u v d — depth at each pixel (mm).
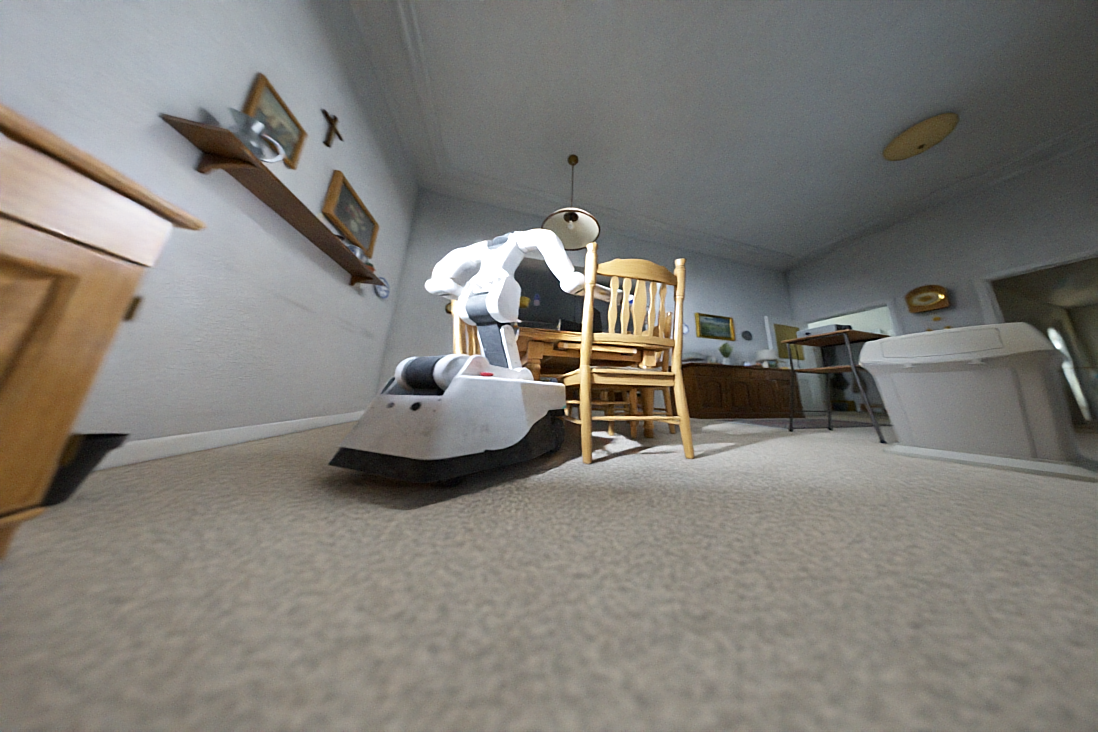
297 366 1313
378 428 619
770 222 3195
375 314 2064
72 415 348
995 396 891
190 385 861
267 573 304
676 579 308
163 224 420
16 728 163
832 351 6399
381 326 2187
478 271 2736
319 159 1325
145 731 163
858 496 588
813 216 3076
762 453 1034
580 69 1734
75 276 340
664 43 1598
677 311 1044
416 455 530
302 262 1280
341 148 1481
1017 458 848
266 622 240
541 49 1637
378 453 576
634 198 2852
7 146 286
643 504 521
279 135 1077
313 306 1383
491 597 275
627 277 967
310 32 1196
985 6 1423
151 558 327
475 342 1818
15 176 292
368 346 2003
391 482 618
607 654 217
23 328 311
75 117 589
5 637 221
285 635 228
